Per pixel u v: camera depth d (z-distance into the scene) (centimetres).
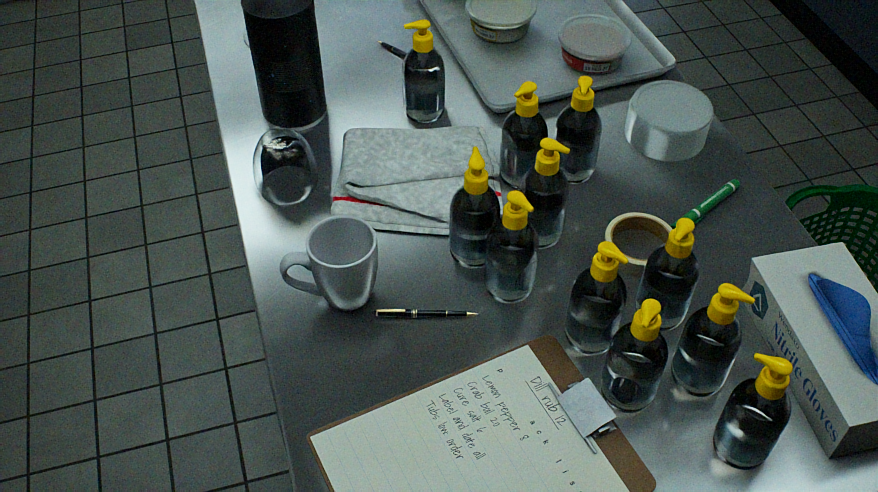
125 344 212.5
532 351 103.9
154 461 191.3
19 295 222.8
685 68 286.0
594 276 96.1
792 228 117.6
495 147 128.6
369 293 107.0
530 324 107.0
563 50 139.8
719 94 276.9
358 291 104.2
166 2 313.7
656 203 120.8
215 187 249.1
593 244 115.8
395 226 117.2
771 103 274.0
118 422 197.9
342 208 118.3
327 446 95.3
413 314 107.1
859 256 215.6
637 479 92.7
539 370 101.9
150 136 264.2
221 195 247.0
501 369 102.0
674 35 298.6
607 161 126.6
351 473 93.2
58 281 225.9
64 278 226.6
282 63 122.0
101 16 308.1
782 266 103.9
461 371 102.1
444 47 145.4
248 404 201.2
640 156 127.3
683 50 292.8
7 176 252.8
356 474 93.1
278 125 130.8
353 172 118.7
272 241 116.3
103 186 249.7
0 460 191.2
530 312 108.3
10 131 266.3
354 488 92.0
